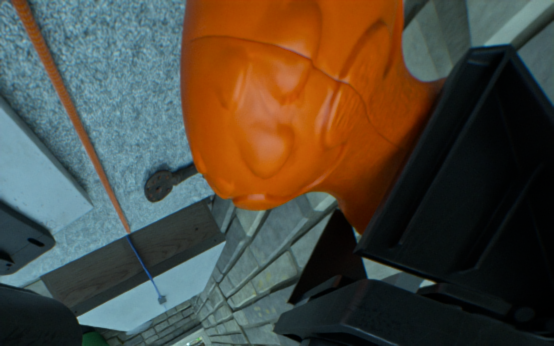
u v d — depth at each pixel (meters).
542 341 0.050
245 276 0.907
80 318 0.449
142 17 0.102
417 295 0.054
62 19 0.090
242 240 0.779
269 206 0.072
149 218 0.252
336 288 0.087
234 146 0.051
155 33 0.109
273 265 0.687
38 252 0.177
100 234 0.233
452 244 0.062
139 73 0.121
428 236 0.063
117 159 0.162
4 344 0.078
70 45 0.098
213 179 0.065
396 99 0.057
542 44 0.176
